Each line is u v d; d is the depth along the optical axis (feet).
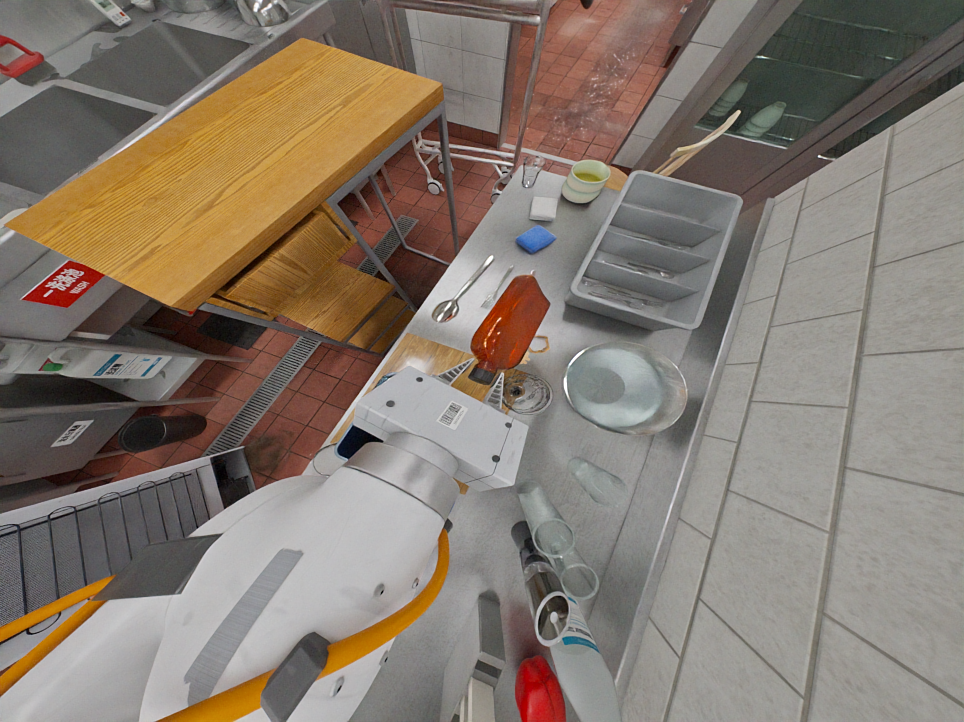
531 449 1.526
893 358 0.852
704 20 3.308
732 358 1.411
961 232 0.865
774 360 1.200
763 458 1.034
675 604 1.041
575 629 1.074
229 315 1.677
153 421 3.843
